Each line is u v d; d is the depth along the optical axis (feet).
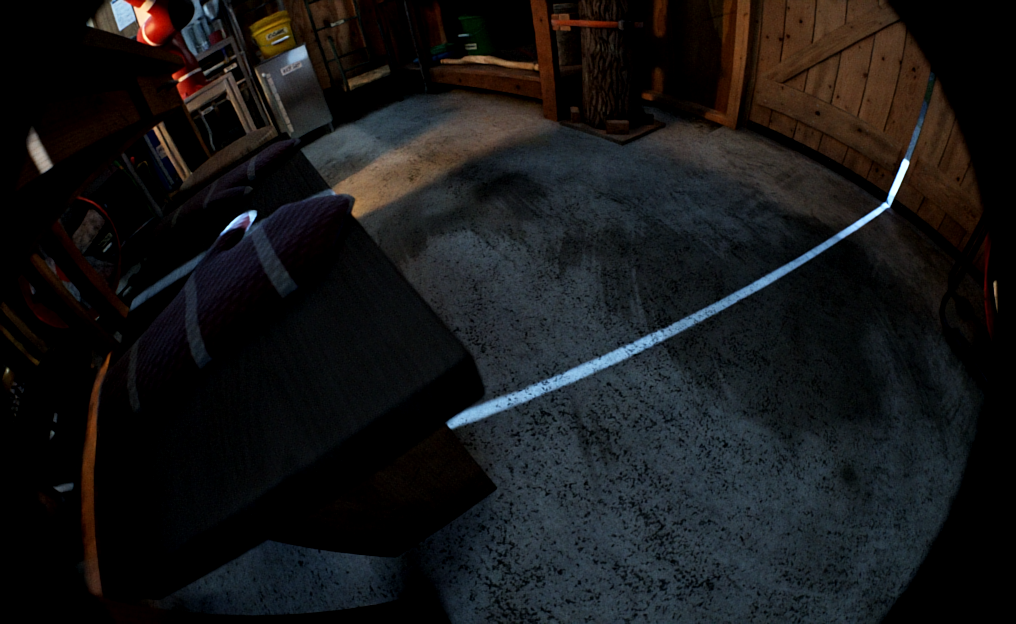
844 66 2.110
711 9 3.136
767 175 3.134
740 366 1.809
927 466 0.881
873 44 1.538
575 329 2.205
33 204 0.647
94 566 0.751
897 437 1.129
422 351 0.445
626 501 1.477
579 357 2.068
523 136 4.299
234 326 0.496
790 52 2.666
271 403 0.421
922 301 1.628
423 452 0.923
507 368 2.097
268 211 0.842
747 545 1.156
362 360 0.449
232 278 0.559
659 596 1.122
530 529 1.470
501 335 2.264
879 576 0.667
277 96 5.044
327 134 6.317
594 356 2.055
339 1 5.806
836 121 2.668
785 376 1.684
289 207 0.689
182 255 0.827
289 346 0.487
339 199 0.669
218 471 0.353
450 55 6.785
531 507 1.544
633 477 1.550
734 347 1.900
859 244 2.236
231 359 0.489
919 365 1.326
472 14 5.212
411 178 3.950
